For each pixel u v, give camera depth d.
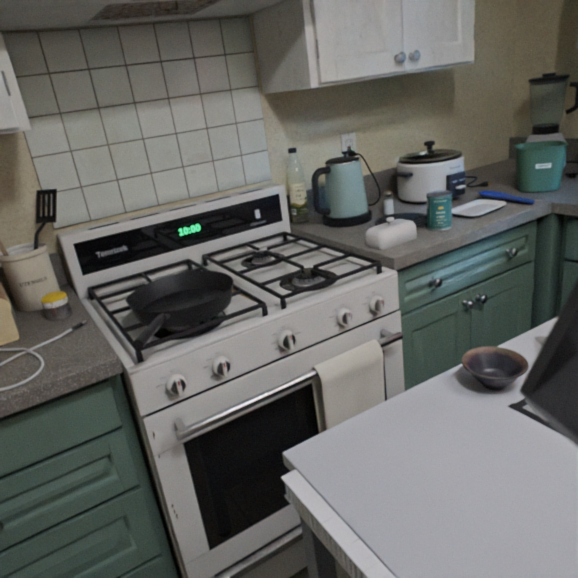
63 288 1.541
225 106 1.695
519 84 2.360
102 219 1.595
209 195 1.755
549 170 1.803
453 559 0.695
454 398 1.022
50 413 1.066
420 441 0.919
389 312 1.432
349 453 0.913
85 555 1.199
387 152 2.107
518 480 0.807
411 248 1.468
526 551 0.692
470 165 2.381
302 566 1.530
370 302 1.373
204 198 1.748
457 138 2.291
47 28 1.379
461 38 1.733
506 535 0.719
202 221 1.662
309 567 1.033
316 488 0.847
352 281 1.400
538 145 1.896
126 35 1.488
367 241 1.528
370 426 0.974
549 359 0.251
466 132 2.310
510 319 1.835
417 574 0.682
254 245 1.787
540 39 2.218
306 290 1.296
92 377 1.056
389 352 1.465
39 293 1.381
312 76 1.502
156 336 1.233
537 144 1.896
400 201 1.999
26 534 1.110
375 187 2.097
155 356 1.140
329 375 1.264
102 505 1.193
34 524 1.113
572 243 1.736
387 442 0.927
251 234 1.769
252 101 1.739
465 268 1.633
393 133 2.097
